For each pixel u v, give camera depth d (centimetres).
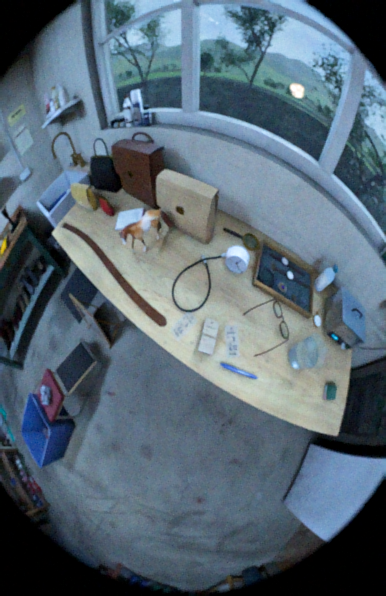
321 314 49.5
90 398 103.2
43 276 127.9
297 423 33.6
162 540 40.0
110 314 137.8
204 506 64.8
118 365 118.7
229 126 46.7
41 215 127.3
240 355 45.2
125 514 53.0
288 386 39.7
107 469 75.4
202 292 54.1
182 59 31.2
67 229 69.2
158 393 110.9
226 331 48.4
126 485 70.8
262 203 57.3
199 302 52.6
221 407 106.2
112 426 95.3
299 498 40.3
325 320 47.0
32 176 92.8
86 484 60.9
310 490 37.6
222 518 56.2
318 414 33.2
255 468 79.3
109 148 77.4
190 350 46.1
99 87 47.4
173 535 45.2
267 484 69.1
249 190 56.9
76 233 67.2
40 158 92.9
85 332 128.9
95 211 74.1
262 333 47.8
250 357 44.8
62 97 38.8
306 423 32.9
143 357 122.9
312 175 39.8
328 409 32.9
